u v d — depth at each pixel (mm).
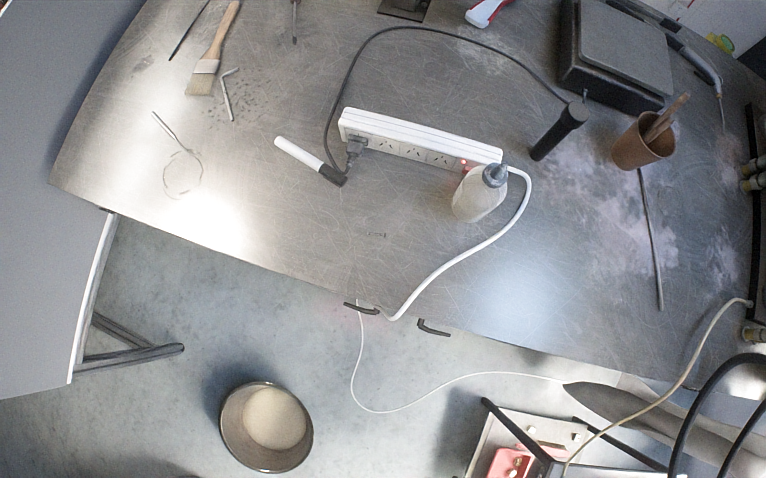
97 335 1556
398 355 1559
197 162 548
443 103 564
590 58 475
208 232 529
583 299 512
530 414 1362
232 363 1547
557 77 577
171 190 541
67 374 789
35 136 551
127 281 1606
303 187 540
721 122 572
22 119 502
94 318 1353
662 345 498
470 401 1523
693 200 541
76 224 753
